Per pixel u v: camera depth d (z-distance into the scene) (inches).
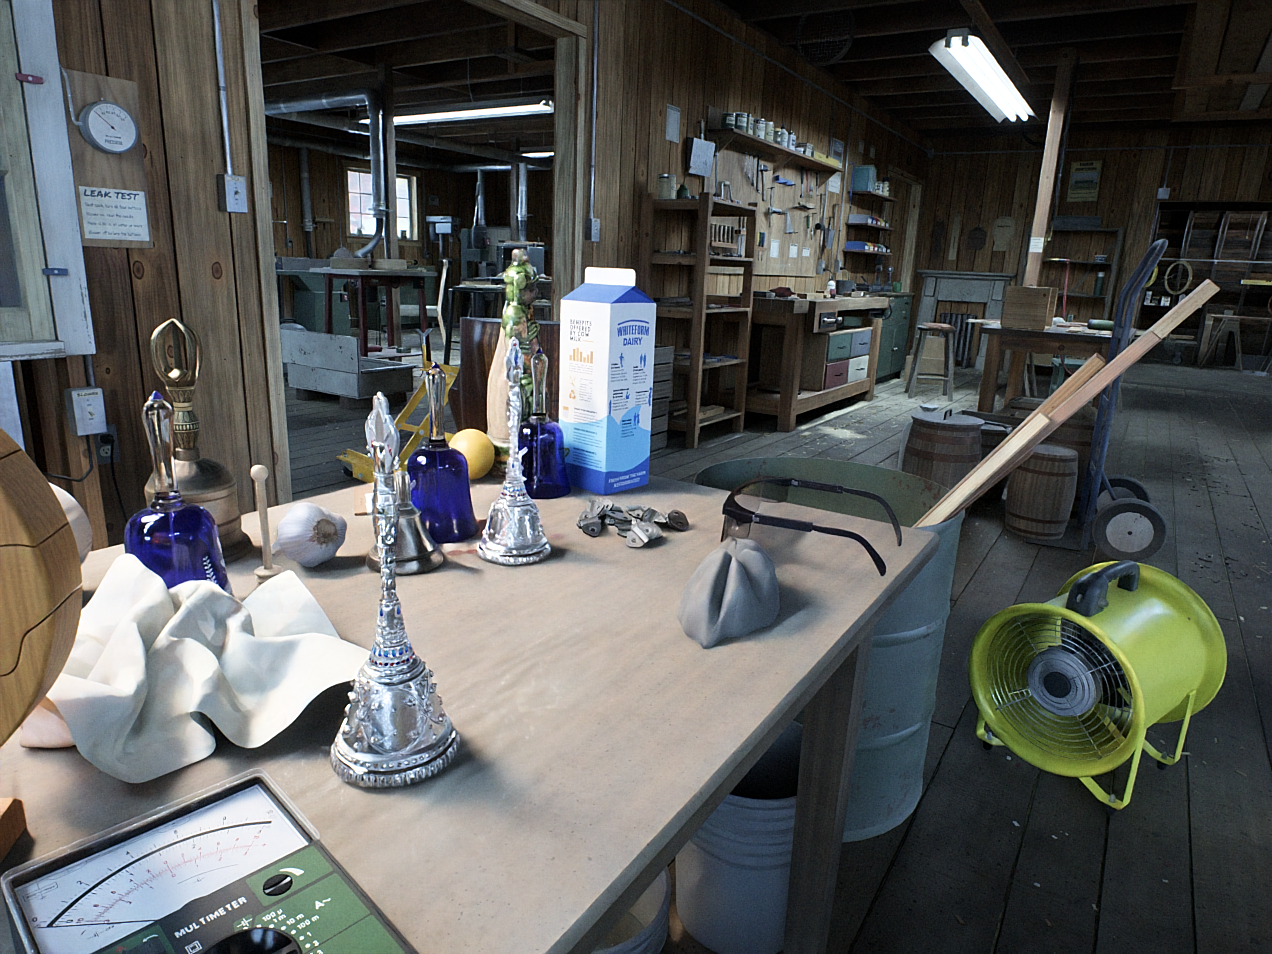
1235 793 66.30
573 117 155.91
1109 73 242.03
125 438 96.24
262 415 110.96
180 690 17.99
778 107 230.18
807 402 216.61
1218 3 143.80
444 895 13.69
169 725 17.46
